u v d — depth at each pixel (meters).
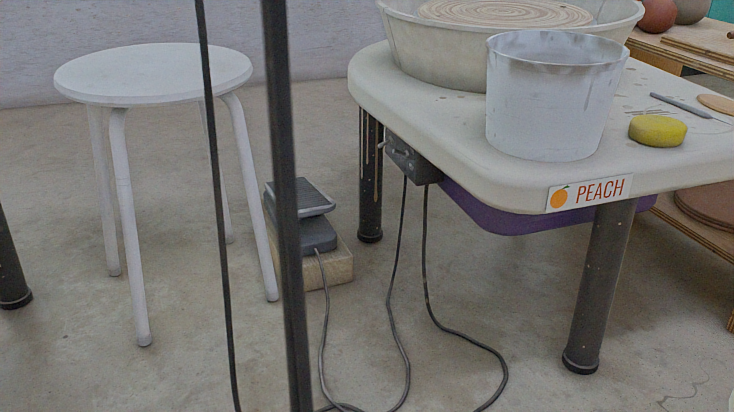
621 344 1.079
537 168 0.732
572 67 0.679
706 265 1.297
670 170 0.767
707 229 1.159
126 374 1.006
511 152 0.762
